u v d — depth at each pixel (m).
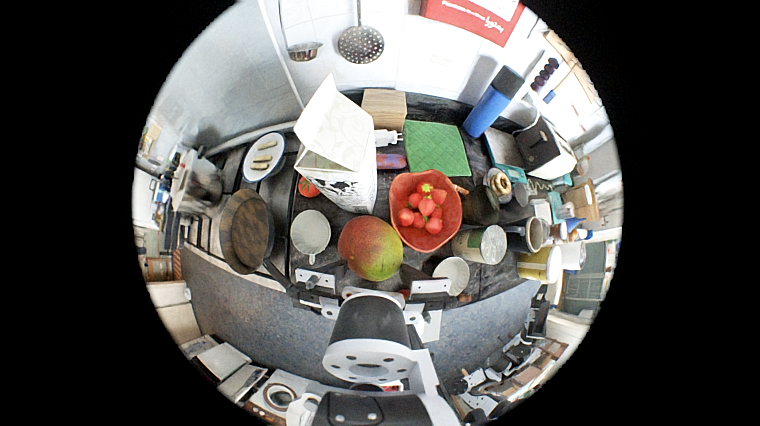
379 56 0.215
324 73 0.274
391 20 0.138
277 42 0.143
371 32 0.152
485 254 0.196
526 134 0.317
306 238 0.293
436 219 0.266
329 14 0.113
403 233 0.276
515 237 0.251
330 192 0.170
